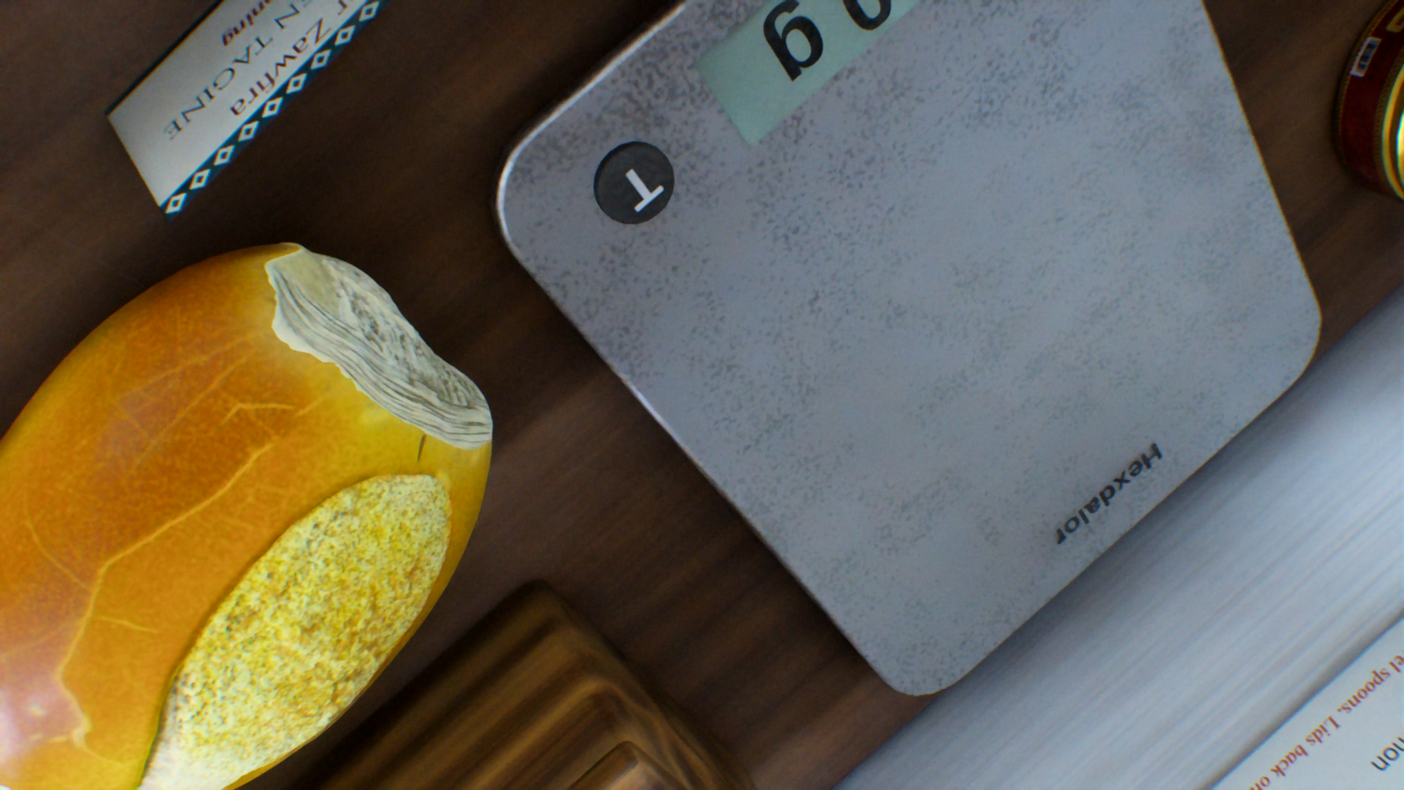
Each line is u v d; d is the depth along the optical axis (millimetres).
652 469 347
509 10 282
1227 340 388
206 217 274
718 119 292
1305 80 383
